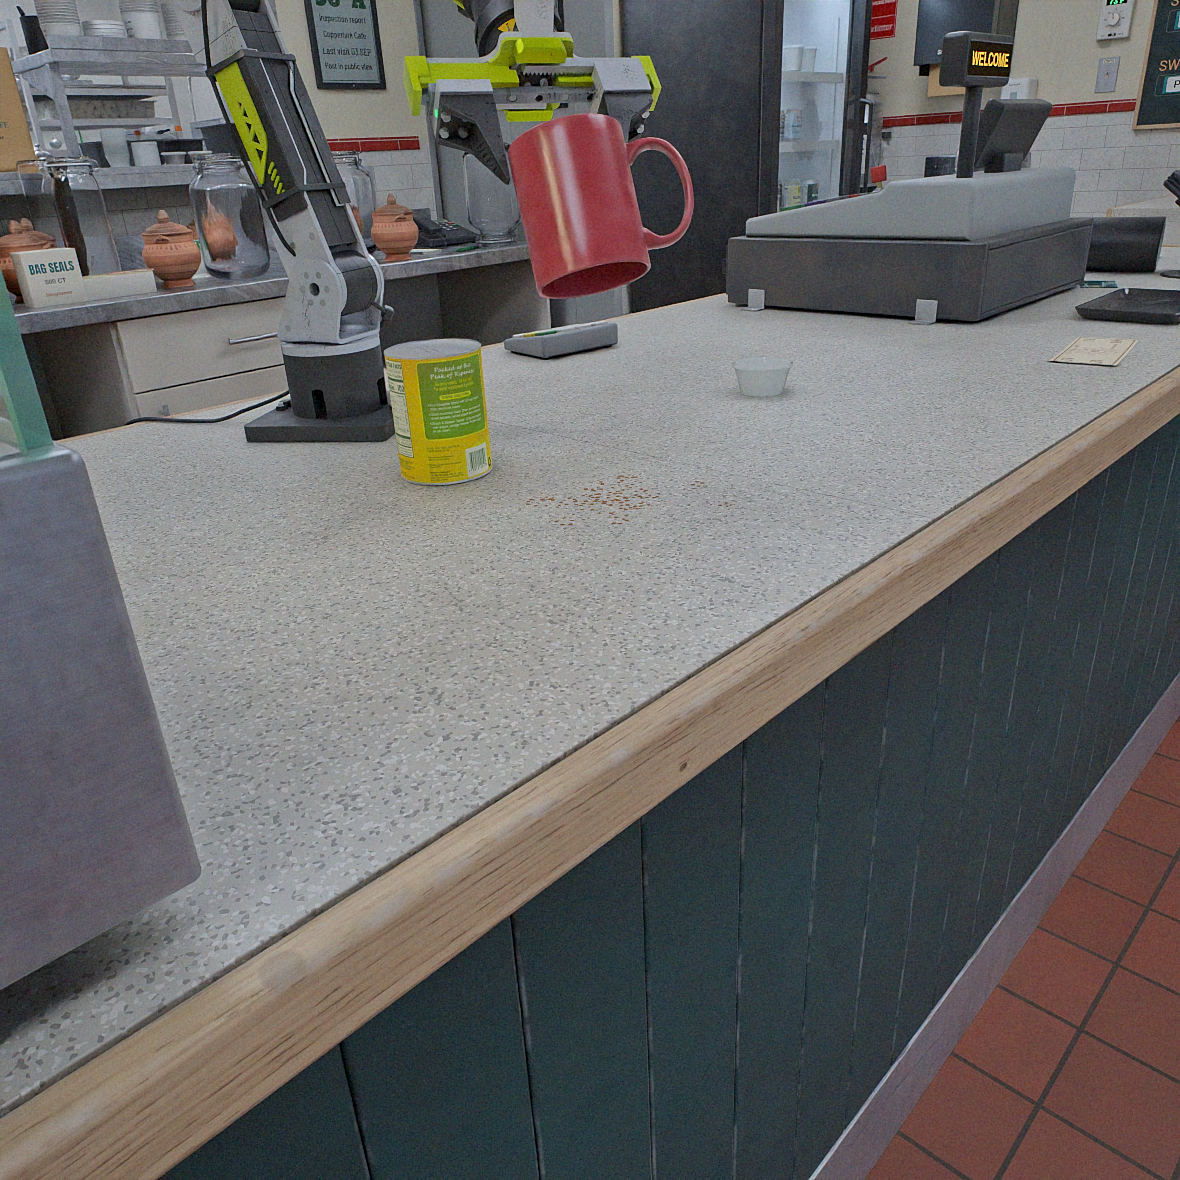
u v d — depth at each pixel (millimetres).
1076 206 3659
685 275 3801
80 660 255
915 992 1073
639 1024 619
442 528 654
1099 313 1226
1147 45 3318
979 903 1178
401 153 3111
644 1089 648
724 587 542
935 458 740
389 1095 455
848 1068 967
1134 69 3384
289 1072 306
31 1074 268
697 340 1252
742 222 3536
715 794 612
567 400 980
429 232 2875
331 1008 313
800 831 725
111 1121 262
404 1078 460
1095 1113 1176
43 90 2486
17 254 1935
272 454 849
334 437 874
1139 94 3382
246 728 430
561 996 542
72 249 1994
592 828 395
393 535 646
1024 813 1225
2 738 245
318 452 847
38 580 242
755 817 663
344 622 526
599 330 1214
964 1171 1119
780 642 480
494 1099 521
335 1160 439
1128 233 1589
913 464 729
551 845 377
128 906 284
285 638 511
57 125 4206
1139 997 1329
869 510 643
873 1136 1093
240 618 537
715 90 3430
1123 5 3325
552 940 521
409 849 348
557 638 495
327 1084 422
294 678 470
